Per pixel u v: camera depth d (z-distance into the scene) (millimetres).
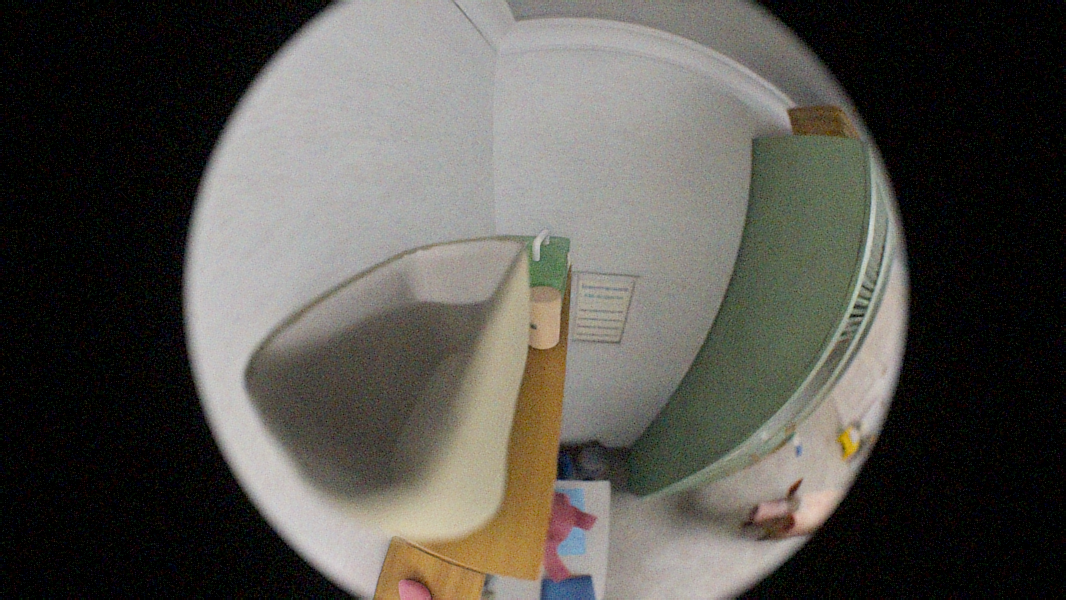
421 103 184
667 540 495
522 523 93
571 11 168
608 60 304
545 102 397
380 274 166
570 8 156
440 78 191
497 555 63
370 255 181
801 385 194
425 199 265
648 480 777
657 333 690
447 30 128
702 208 469
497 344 92
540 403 206
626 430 1062
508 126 440
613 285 616
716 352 585
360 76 72
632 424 1019
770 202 319
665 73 290
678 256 550
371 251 182
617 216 527
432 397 196
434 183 277
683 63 246
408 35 79
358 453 92
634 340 715
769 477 531
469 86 276
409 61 117
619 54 286
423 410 179
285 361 57
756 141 294
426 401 190
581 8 152
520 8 156
